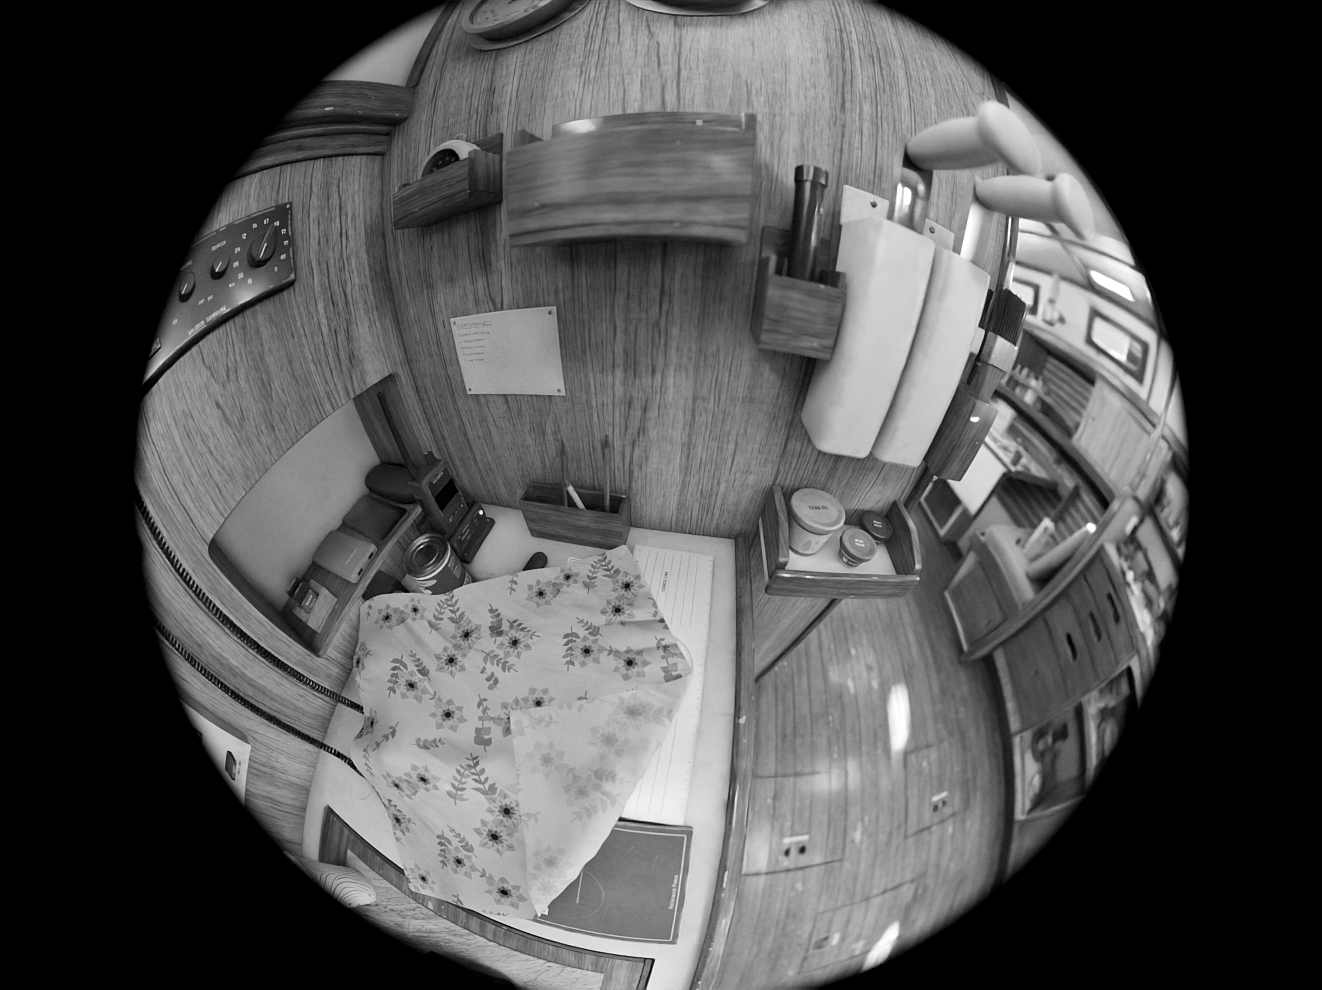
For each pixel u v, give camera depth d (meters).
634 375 0.321
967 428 0.206
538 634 0.325
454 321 0.291
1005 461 0.943
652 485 0.419
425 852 0.091
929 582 1.259
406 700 0.197
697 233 0.162
